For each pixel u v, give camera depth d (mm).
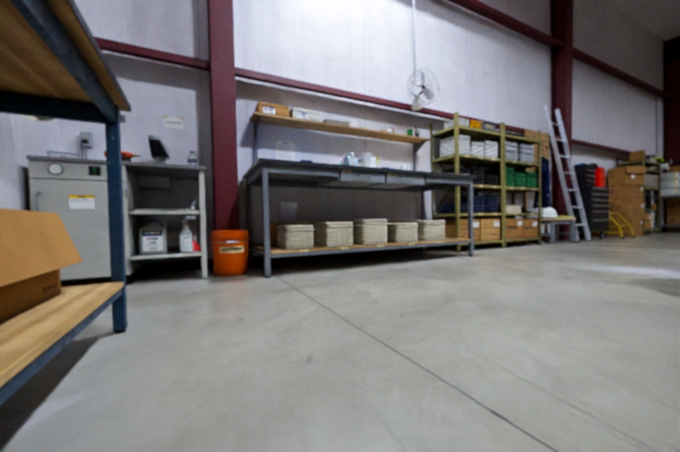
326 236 2507
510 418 584
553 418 581
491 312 1256
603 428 550
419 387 700
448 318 1191
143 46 2525
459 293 1597
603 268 2280
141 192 2526
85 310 722
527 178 4358
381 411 614
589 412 597
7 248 614
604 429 548
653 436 528
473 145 3848
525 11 5020
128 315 1329
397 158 3787
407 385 710
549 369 770
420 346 930
